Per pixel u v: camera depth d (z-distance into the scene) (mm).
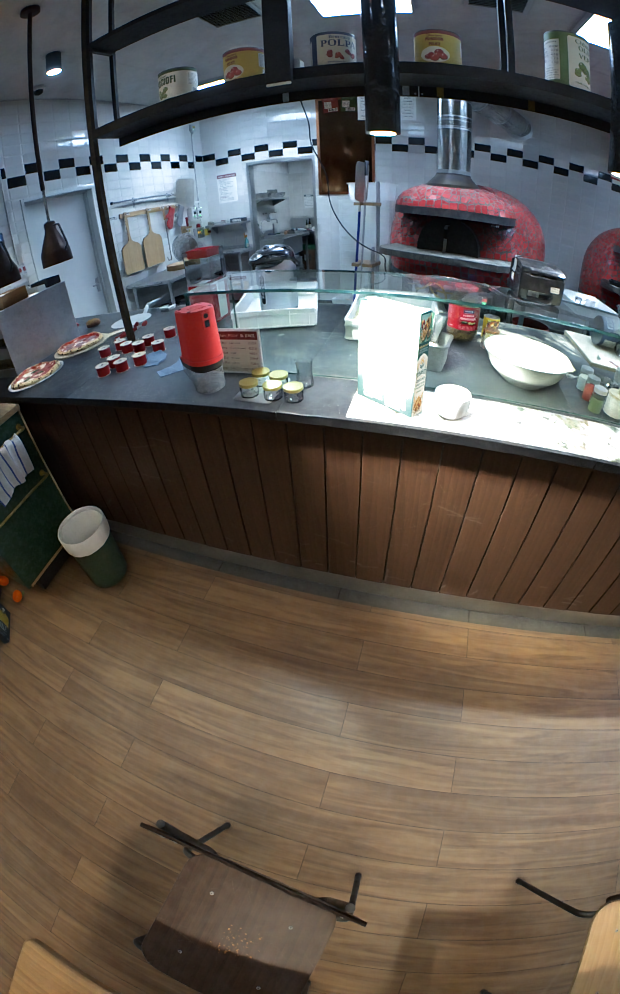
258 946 437
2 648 1415
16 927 452
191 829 945
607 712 1122
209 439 1319
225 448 1333
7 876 620
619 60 334
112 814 945
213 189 4182
